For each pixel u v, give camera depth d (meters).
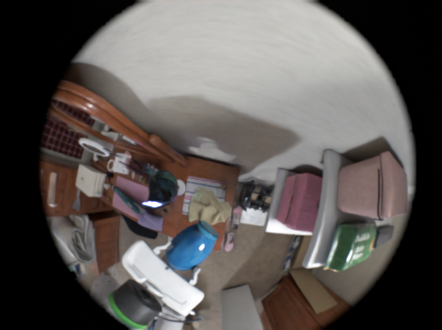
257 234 1.236
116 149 0.577
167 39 0.073
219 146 0.401
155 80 0.141
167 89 0.163
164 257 0.674
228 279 1.100
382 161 0.087
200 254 0.222
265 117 0.189
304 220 0.290
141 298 0.097
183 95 0.176
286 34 0.054
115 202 0.515
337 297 0.451
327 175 0.195
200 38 0.074
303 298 0.627
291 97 0.128
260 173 0.681
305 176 0.318
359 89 0.063
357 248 0.113
